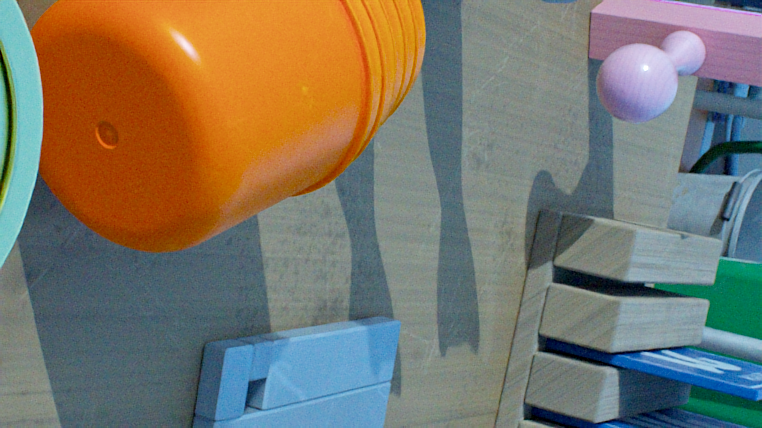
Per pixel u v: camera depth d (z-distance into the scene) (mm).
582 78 728
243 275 500
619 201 810
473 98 626
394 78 403
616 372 706
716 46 691
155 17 345
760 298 2554
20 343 409
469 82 620
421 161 597
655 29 704
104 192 370
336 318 562
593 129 754
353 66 382
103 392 446
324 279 548
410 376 628
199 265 477
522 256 707
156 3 348
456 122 617
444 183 619
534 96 681
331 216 543
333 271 553
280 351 512
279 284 522
